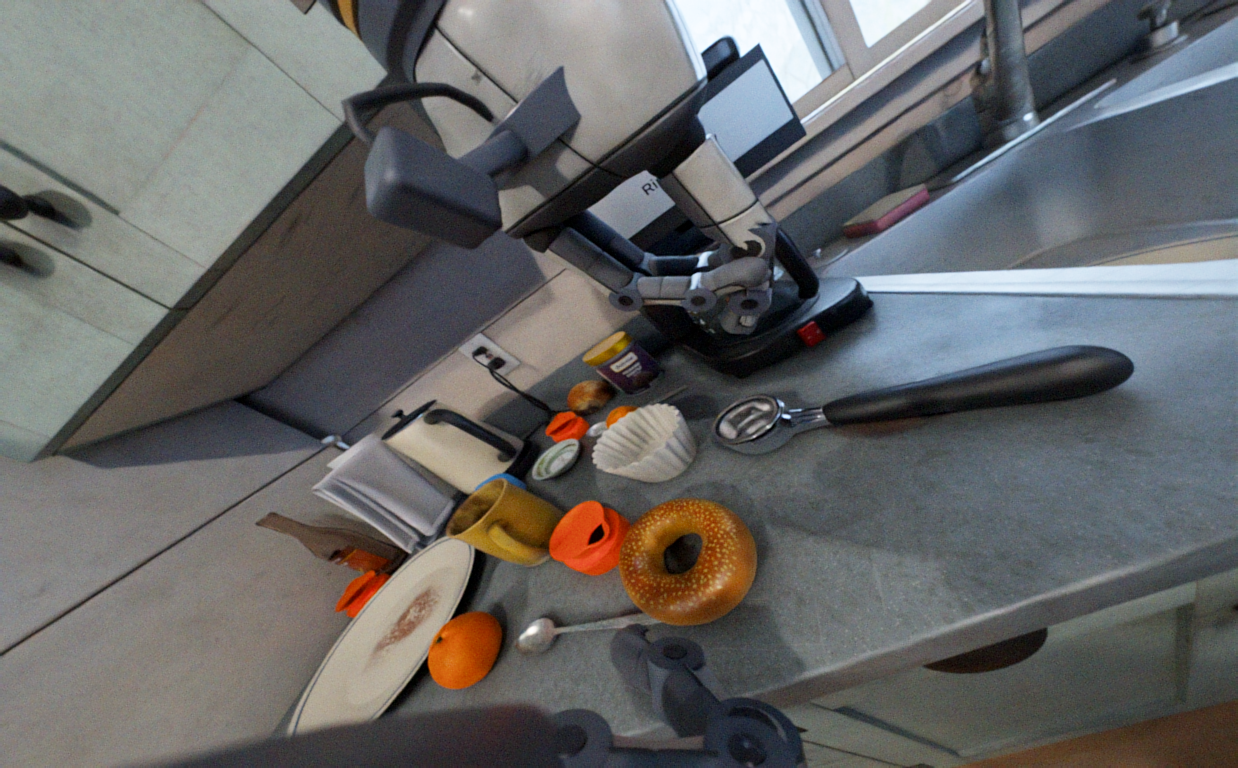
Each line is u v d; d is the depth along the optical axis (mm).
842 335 349
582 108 86
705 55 237
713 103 252
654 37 78
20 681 308
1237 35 406
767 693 156
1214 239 353
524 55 78
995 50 388
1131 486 139
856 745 370
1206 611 244
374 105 69
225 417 617
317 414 720
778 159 500
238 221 283
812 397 299
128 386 376
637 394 551
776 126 263
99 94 242
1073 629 240
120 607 378
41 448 377
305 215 317
